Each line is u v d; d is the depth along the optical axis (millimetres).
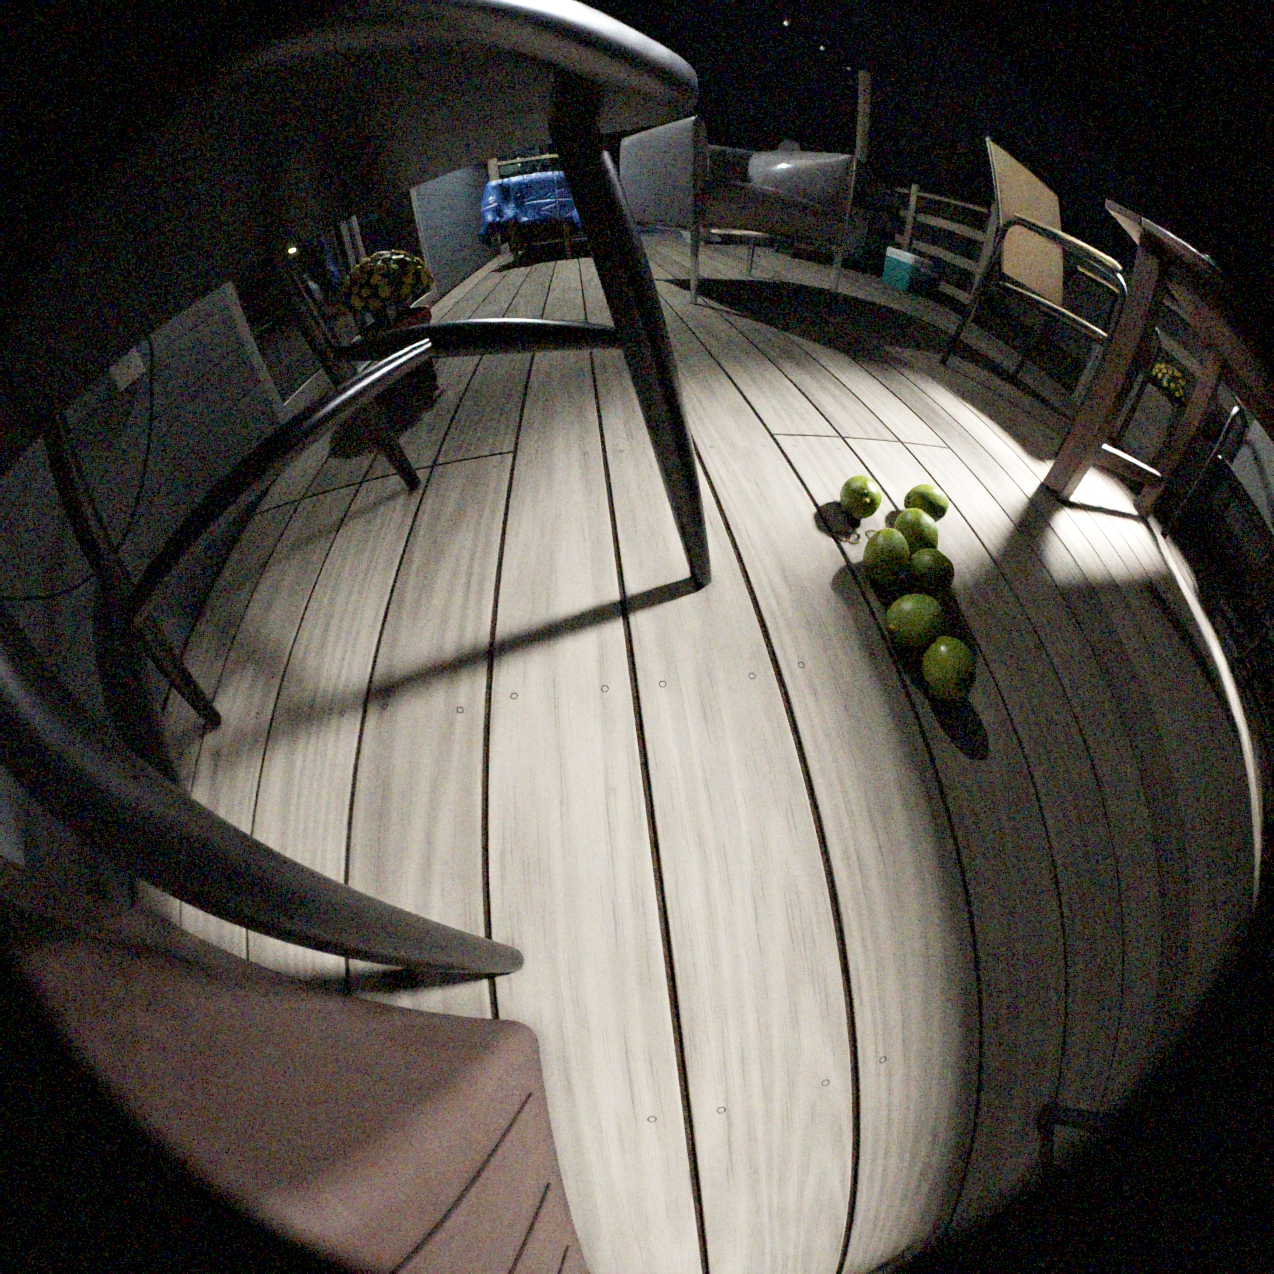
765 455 619
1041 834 275
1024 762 324
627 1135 173
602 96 75
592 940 280
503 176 2353
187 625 467
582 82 59
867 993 231
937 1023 196
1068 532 539
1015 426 792
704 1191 124
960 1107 122
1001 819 296
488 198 1575
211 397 466
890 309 1488
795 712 383
